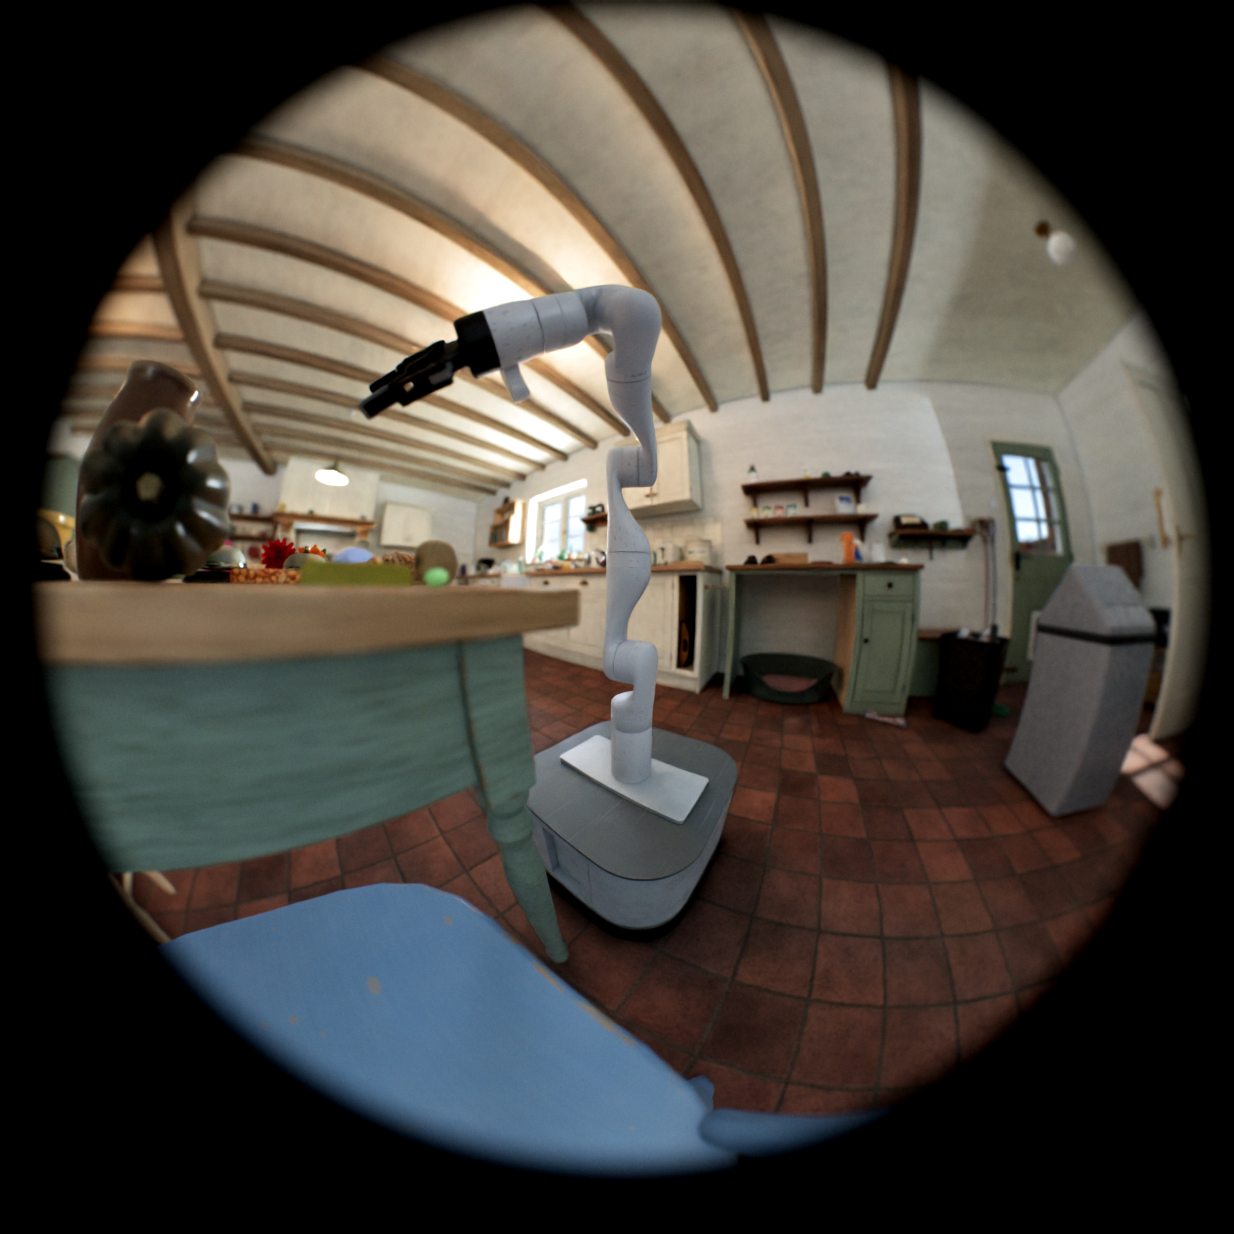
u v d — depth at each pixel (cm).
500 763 16.6
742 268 70.6
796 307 85.8
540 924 16.6
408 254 41.8
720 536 210.4
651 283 90.3
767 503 187.0
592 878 27.9
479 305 92.9
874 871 23.3
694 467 206.4
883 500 130.9
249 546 137.9
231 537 110.4
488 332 15.8
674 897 25.8
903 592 92.2
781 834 47.1
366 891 6.8
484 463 317.8
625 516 48.3
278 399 78.3
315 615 6.4
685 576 188.5
